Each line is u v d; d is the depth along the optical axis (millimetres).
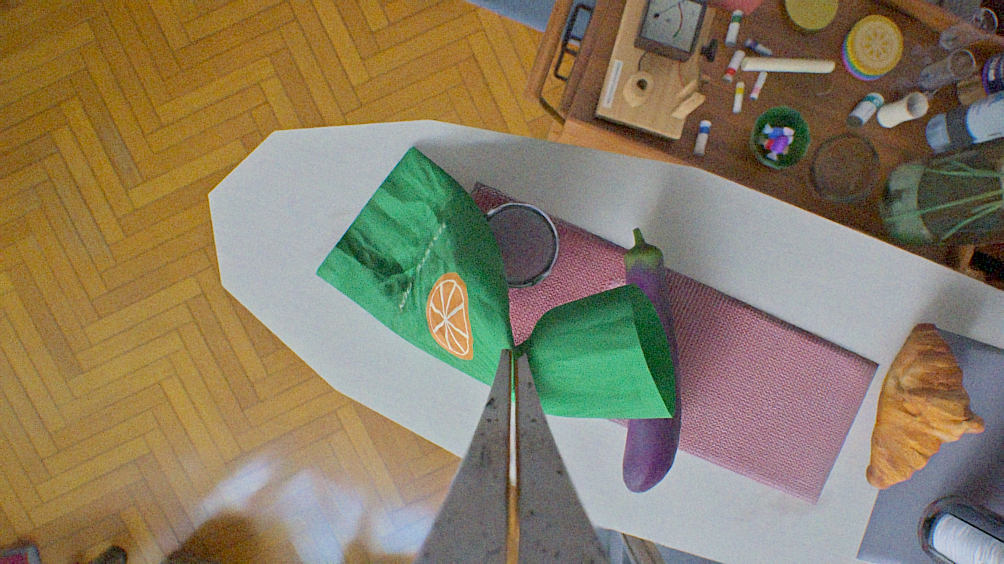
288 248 338
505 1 1158
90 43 1105
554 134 718
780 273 364
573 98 615
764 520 374
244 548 1191
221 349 1162
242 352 1166
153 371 1154
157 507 1171
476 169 345
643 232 355
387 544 1215
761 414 368
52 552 1159
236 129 1138
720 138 610
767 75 610
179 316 1151
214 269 1152
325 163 337
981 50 623
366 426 1196
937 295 374
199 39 1122
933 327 360
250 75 1134
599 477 363
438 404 351
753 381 366
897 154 627
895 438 347
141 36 1113
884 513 380
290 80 1140
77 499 1157
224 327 1160
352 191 339
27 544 1154
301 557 1203
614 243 353
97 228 1128
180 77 1123
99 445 1154
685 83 579
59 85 1105
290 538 1198
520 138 345
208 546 1185
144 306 1144
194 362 1160
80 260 1129
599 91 596
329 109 1150
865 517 380
